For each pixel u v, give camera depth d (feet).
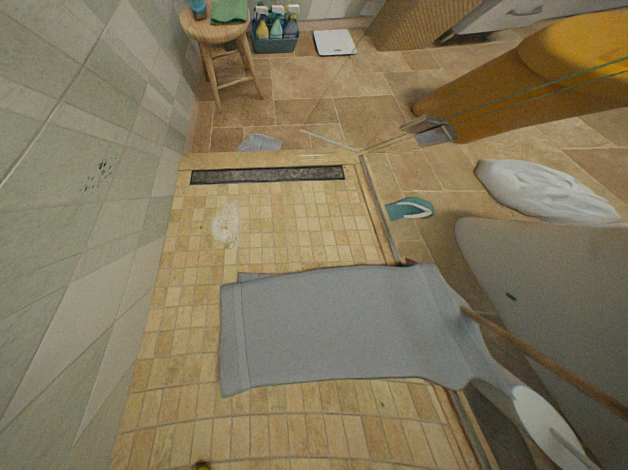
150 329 1.516
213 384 1.384
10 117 0.762
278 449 1.277
